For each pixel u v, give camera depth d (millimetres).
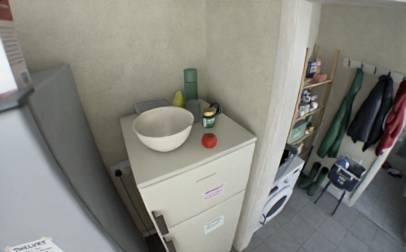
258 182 955
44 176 313
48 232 366
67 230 400
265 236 1611
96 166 773
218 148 710
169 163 633
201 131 822
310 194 1995
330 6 1451
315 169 2015
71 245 428
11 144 249
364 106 1351
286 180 1323
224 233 1132
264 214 1352
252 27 714
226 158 719
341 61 1558
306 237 1537
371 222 1519
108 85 880
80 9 642
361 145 1561
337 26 1469
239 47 829
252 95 848
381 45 1156
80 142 617
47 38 614
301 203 1931
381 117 1210
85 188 506
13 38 282
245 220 1195
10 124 237
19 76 305
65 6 599
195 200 742
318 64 1662
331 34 1558
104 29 745
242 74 869
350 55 1452
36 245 355
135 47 871
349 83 1546
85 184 520
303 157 2350
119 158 1105
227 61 946
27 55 589
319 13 1563
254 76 799
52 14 582
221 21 884
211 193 781
